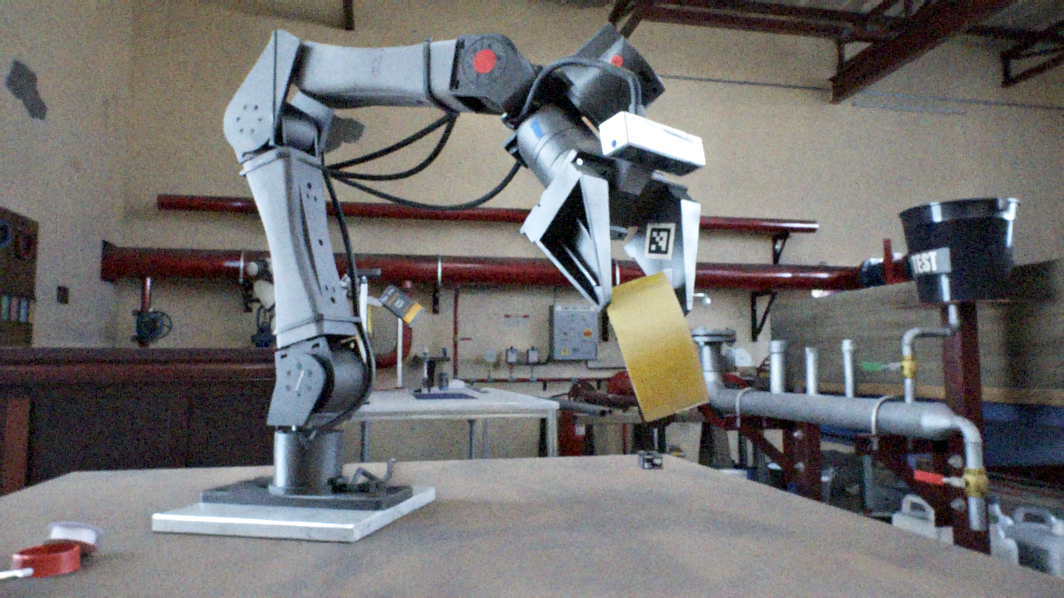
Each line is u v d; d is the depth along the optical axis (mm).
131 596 447
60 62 4237
